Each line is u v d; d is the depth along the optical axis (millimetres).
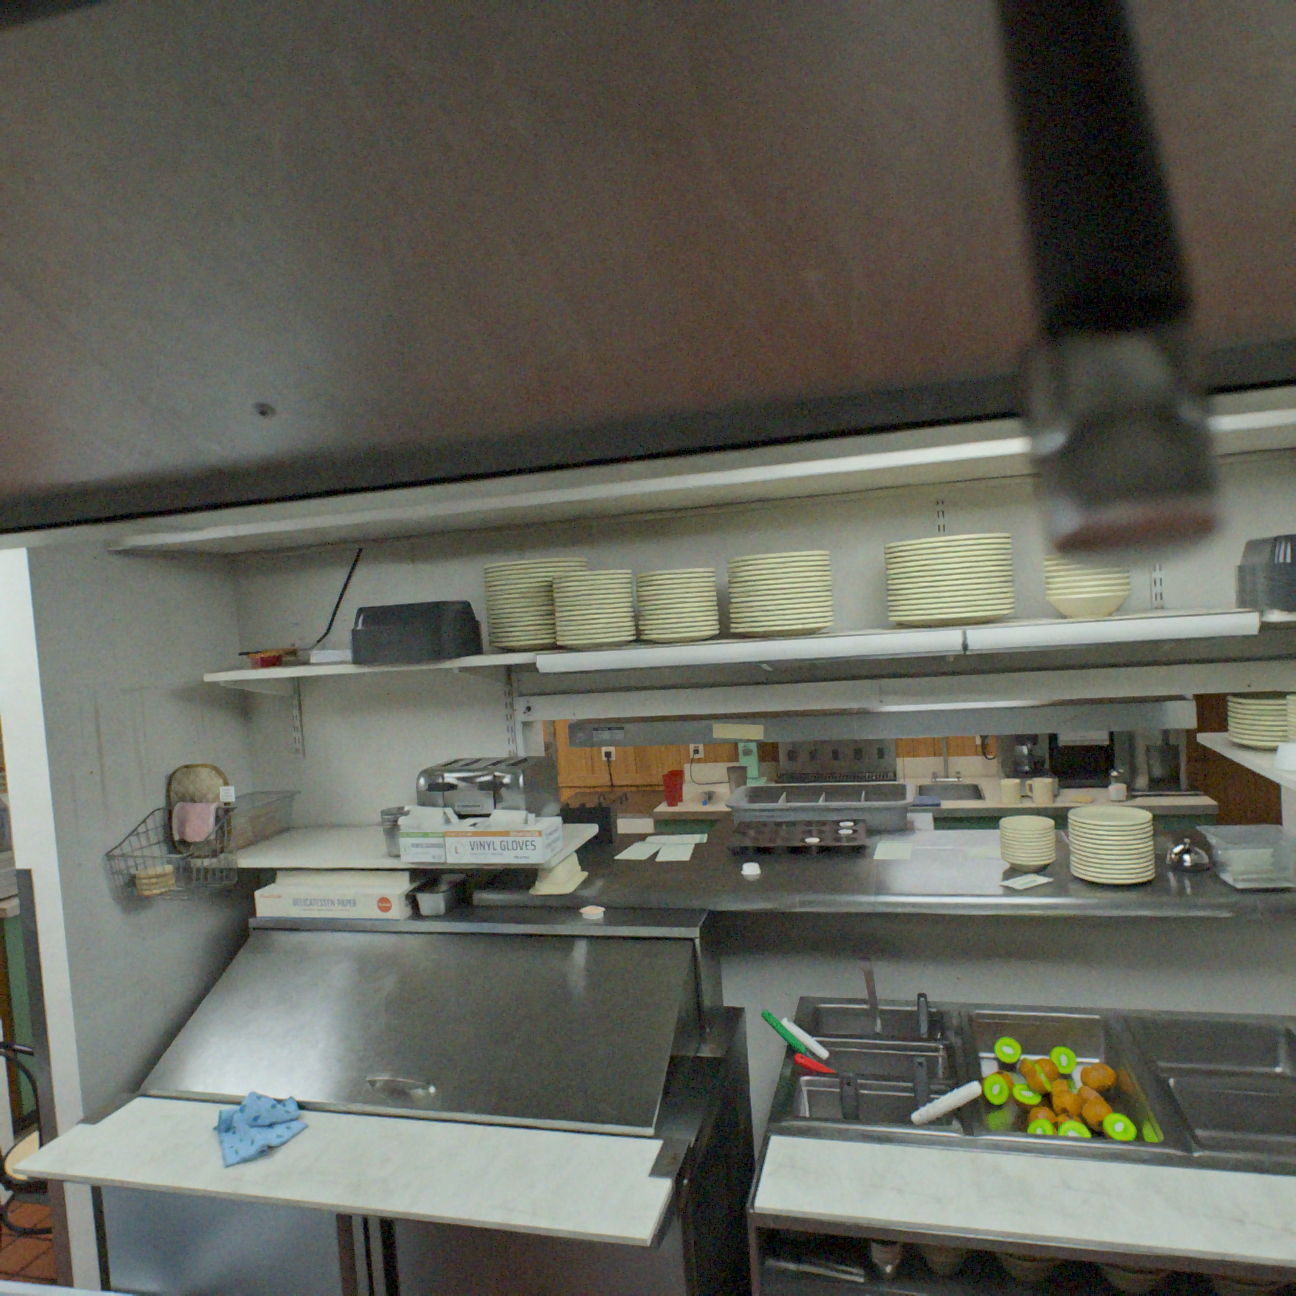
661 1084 1742
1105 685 2084
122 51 323
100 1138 1801
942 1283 1534
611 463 488
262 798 2742
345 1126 1781
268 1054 1975
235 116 342
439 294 414
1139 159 135
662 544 2384
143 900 2341
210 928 2555
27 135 355
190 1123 1833
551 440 496
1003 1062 2118
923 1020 2165
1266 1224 1411
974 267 382
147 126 348
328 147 351
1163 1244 1385
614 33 307
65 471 557
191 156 359
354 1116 1815
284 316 432
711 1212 1777
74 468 554
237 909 2660
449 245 389
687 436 477
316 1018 2037
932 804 4089
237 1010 2101
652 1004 1905
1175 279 128
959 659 2201
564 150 346
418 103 333
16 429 523
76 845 2164
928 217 362
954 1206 1503
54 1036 2148
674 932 2039
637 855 2500
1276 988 2082
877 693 2214
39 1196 3217
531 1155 1640
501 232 381
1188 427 126
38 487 575
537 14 303
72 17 314
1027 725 2212
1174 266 128
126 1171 1681
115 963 2249
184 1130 1808
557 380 459
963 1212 1487
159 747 2419
